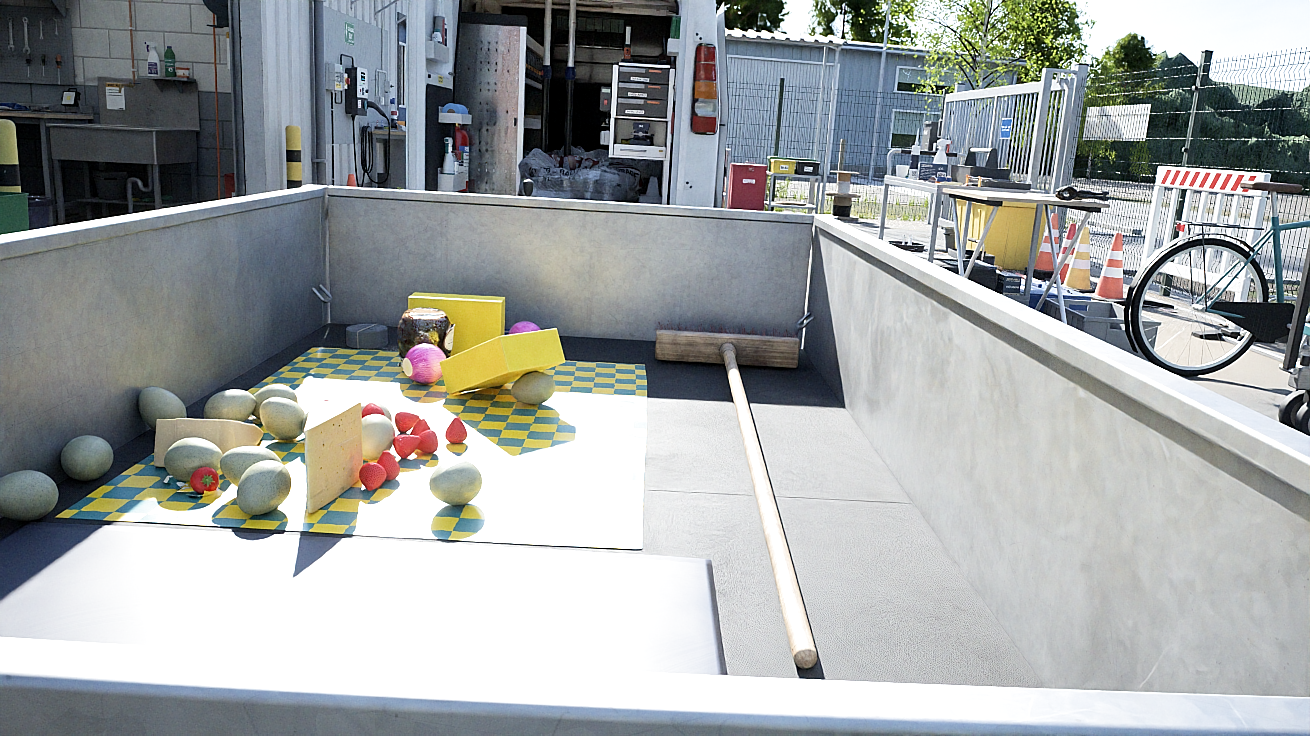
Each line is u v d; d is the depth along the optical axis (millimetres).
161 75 7701
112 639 866
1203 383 4530
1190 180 6300
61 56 7631
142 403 1403
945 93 13484
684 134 4796
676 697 277
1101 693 292
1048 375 928
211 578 993
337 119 8639
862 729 272
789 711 274
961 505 1152
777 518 1189
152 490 1221
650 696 277
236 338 1762
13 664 271
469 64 5562
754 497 1333
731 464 1463
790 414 1753
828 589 1069
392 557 1069
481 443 1484
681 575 1073
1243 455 609
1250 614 604
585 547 1139
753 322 2301
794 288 2283
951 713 277
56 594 938
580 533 1175
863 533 1231
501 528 1175
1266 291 4546
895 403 1470
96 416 1308
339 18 8519
